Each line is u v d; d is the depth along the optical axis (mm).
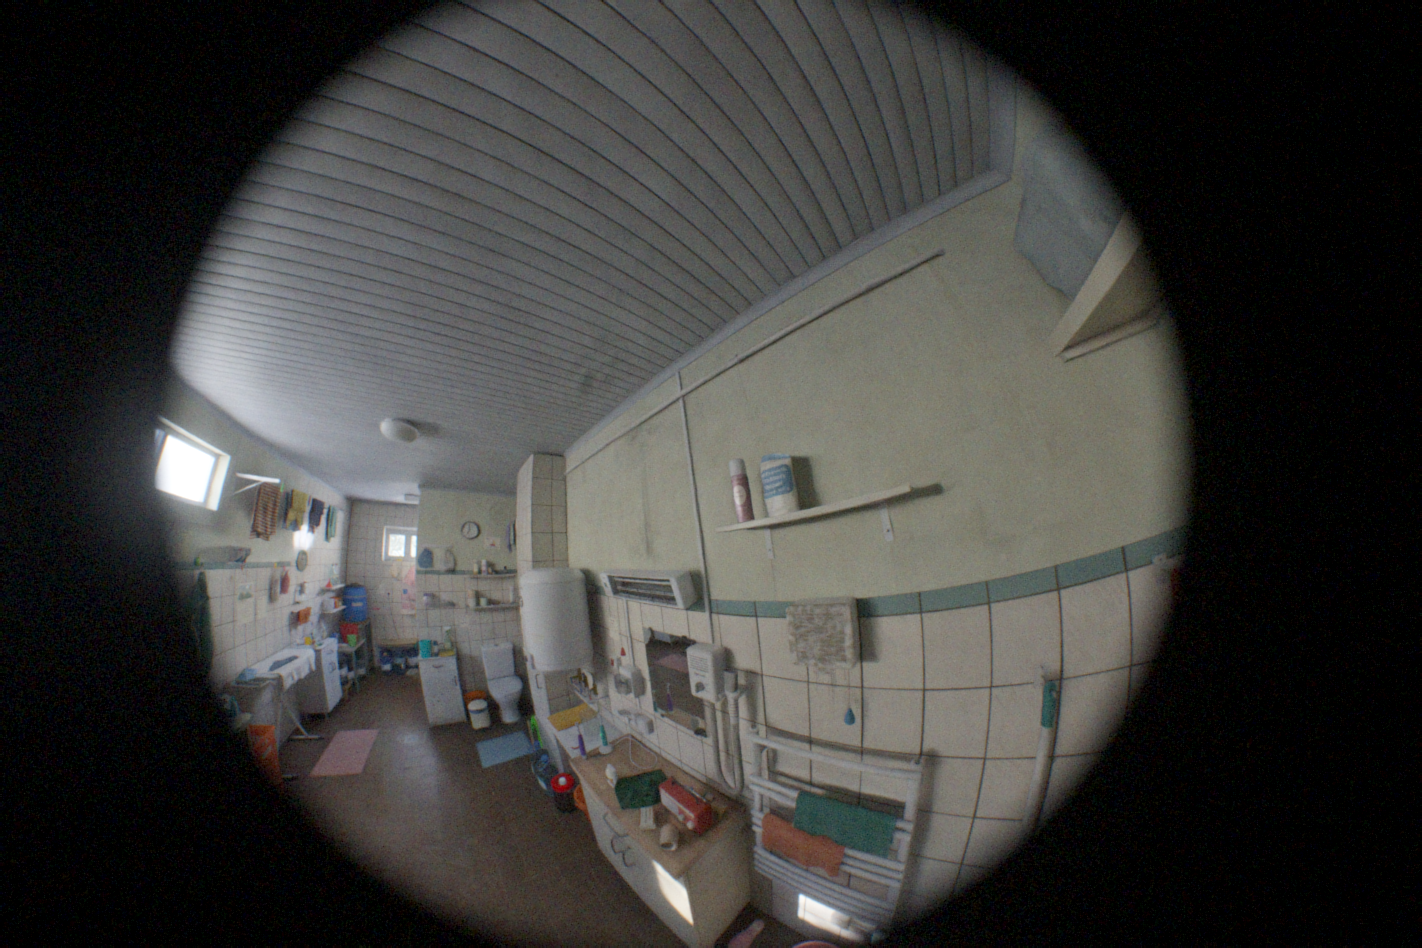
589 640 1330
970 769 205
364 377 764
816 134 317
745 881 373
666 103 276
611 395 1355
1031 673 203
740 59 191
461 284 582
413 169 253
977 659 300
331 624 1663
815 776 453
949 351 437
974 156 232
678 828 456
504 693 1850
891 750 354
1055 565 229
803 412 731
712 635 837
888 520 522
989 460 366
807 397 726
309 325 428
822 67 180
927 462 473
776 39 148
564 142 322
